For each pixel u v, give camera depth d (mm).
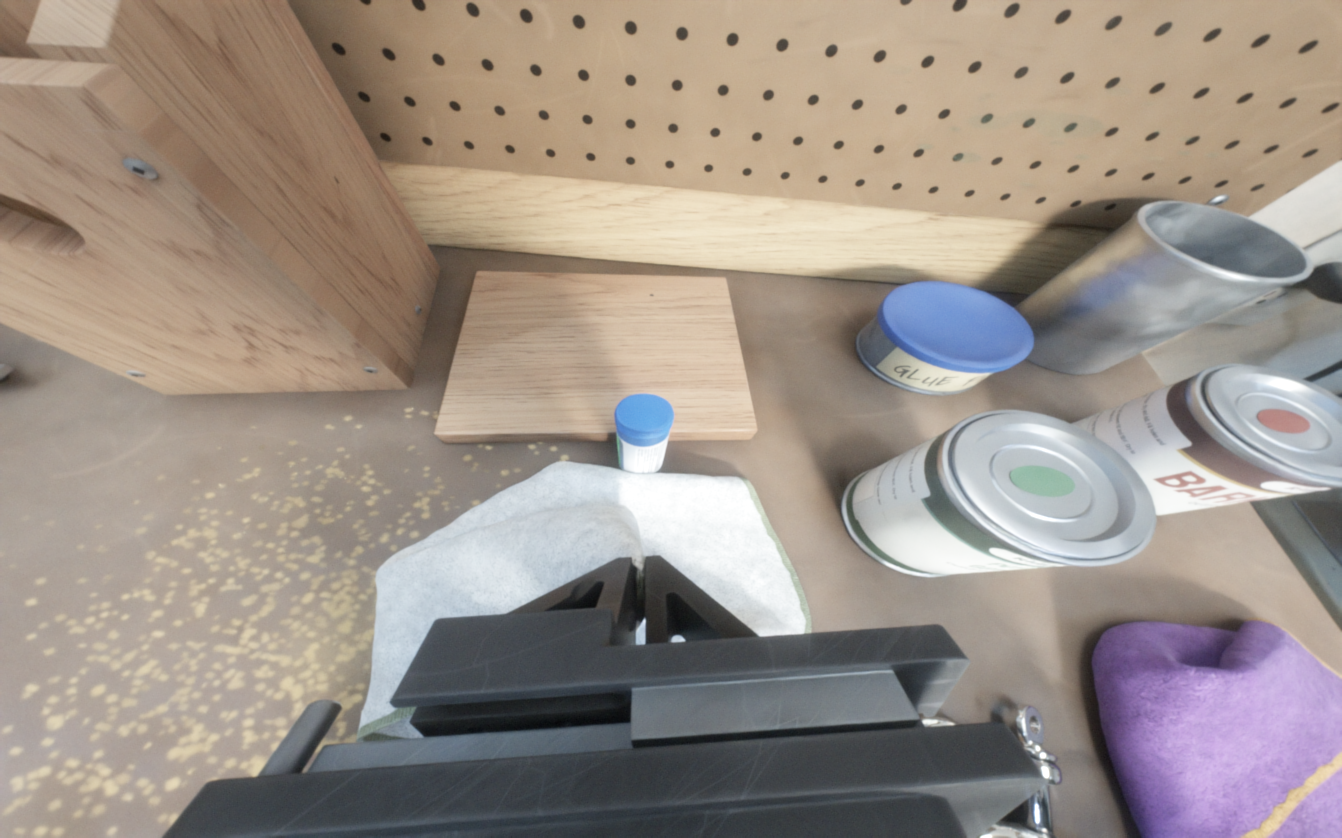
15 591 211
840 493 277
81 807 173
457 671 70
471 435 261
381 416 280
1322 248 364
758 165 290
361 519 243
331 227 219
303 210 200
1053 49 225
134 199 150
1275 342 497
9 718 186
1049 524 175
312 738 65
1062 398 338
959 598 247
